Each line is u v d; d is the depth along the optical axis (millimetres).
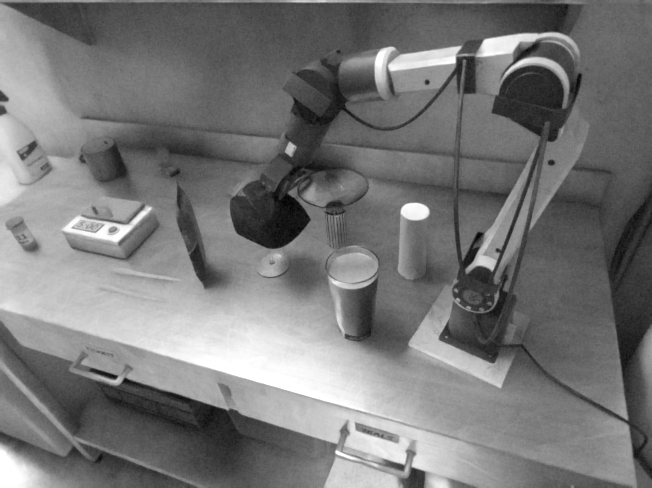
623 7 731
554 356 689
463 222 944
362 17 876
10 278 921
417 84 497
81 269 925
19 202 1137
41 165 1310
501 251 528
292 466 1285
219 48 1022
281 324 777
